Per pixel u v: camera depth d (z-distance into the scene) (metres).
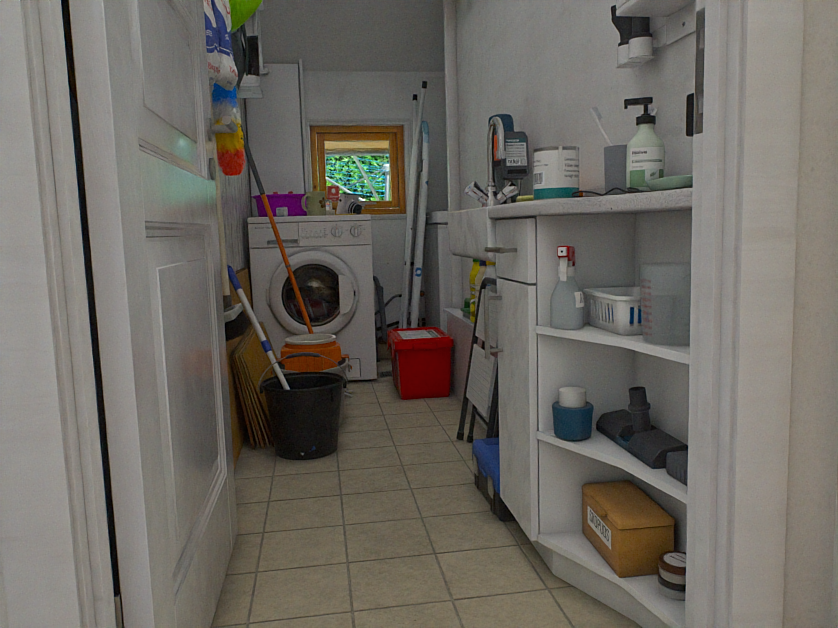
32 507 0.763
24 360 0.744
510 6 2.257
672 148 1.288
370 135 3.978
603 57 1.568
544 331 1.411
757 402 0.892
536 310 1.439
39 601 0.776
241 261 3.215
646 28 1.291
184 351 1.216
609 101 1.548
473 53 2.788
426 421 2.730
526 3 2.093
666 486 1.145
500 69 2.409
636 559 1.294
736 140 0.861
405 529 1.753
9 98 0.714
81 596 0.797
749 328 0.881
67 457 0.777
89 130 0.840
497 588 1.453
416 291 3.606
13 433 0.751
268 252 3.309
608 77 1.547
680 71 1.247
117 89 0.869
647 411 1.321
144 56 1.029
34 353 0.747
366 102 3.894
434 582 1.486
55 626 0.783
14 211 0.726
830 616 0.964
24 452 0.755
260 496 2.002
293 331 3.331
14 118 0.718
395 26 3.673
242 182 3.436
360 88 3.880
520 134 2.021
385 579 1.504
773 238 0.869
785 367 0.892
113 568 1.110
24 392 0.748
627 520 1.286
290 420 2.274
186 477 1.184
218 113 2.482
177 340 1.163
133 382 0.883
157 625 0.939
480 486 1.979
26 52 0.718
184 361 1.212
